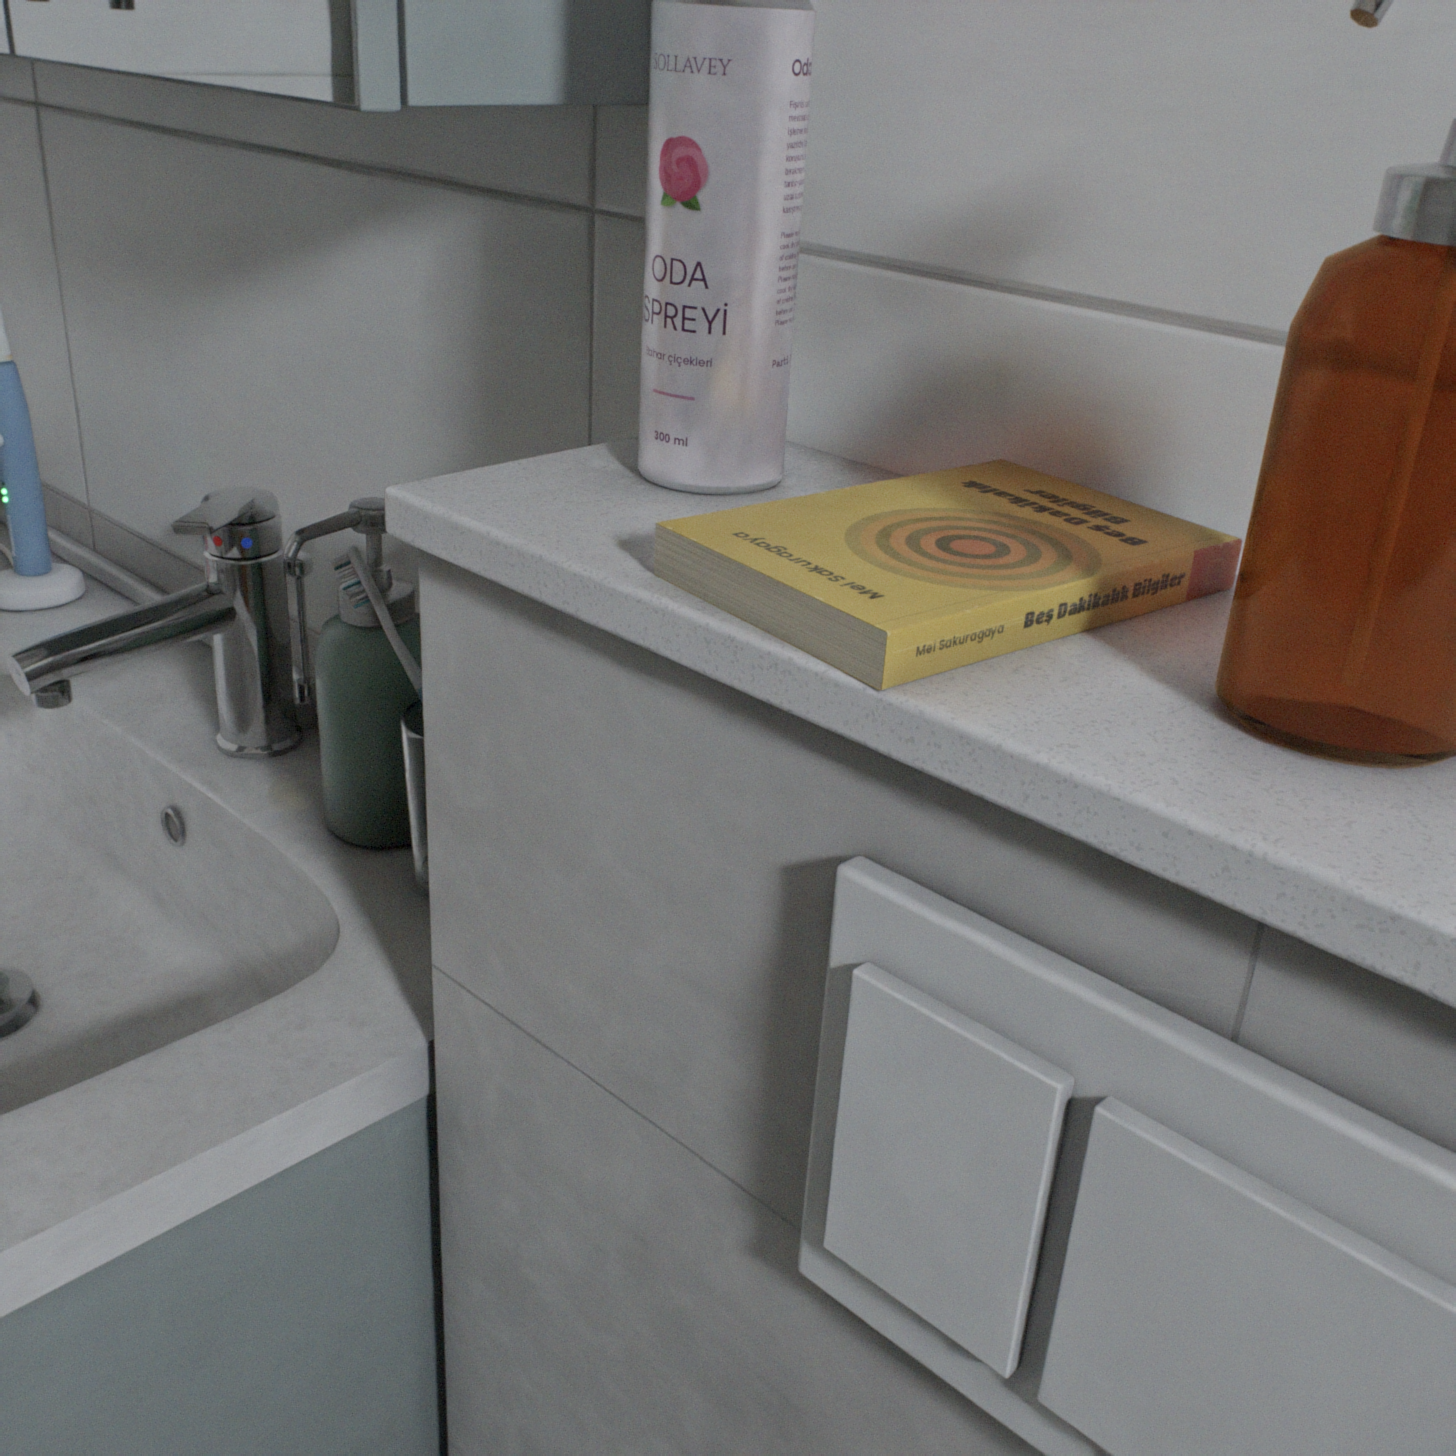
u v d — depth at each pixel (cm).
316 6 56.9
